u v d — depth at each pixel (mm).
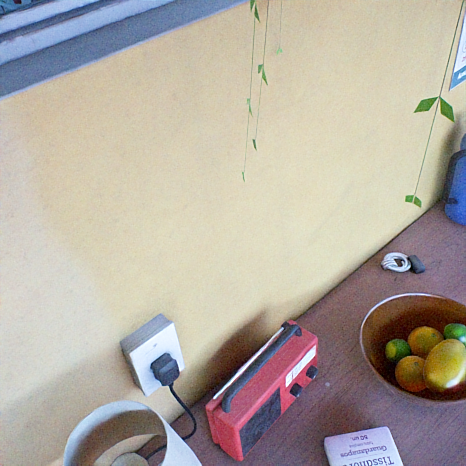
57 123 552
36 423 747
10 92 510
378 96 959
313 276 1120
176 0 673
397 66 955
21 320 642
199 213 774
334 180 992
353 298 1182
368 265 1254
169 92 633
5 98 505
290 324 984
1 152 526
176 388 957
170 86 629
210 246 829
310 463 914
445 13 982
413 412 966
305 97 815
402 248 1286
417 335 1012
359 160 1021
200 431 977
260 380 900
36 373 701
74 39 602
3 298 609
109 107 586
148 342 782
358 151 1002
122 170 640
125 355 806
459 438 922
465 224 1320
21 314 638
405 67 975
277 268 1002
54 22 586
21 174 552
